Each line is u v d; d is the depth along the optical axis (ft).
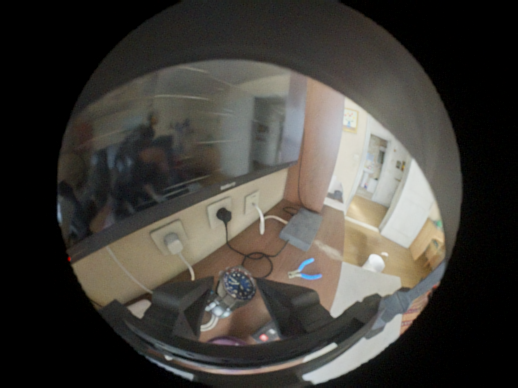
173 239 0.615
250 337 0.368
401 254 2.313
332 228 1.644
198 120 0.353
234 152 0.569
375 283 0.680
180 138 0.326
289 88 0.752
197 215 0.863
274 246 1.321
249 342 0.322
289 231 1.378
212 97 0.349
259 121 0.632
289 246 1.328
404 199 2.862
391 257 2.516
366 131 3.743
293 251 1.256
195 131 0.363
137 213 0.253
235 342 0.208
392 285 0.469
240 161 0.628
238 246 1.272
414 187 2.243
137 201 0.247
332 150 1.598
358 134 4.120
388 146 6.058
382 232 4.064
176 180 0.367
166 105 0.230
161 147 0.279
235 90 0.412
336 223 1.762
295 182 2.183
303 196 2.164
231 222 1.280
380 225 4.494
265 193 1.743
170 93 0.217
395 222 3.375
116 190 0.170
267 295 0.259
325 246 1.308
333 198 2.686
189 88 0.259
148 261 0.504
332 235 1.495
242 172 0.674
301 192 2.167
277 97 0.676
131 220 0.231
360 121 3.787
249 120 0.566
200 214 0.887
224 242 1.282
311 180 1.979
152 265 0.533
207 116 0.375
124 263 0.309
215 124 0.420
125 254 0.334
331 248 1.266
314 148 1.773
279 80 0.613
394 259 2.318
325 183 1.835
